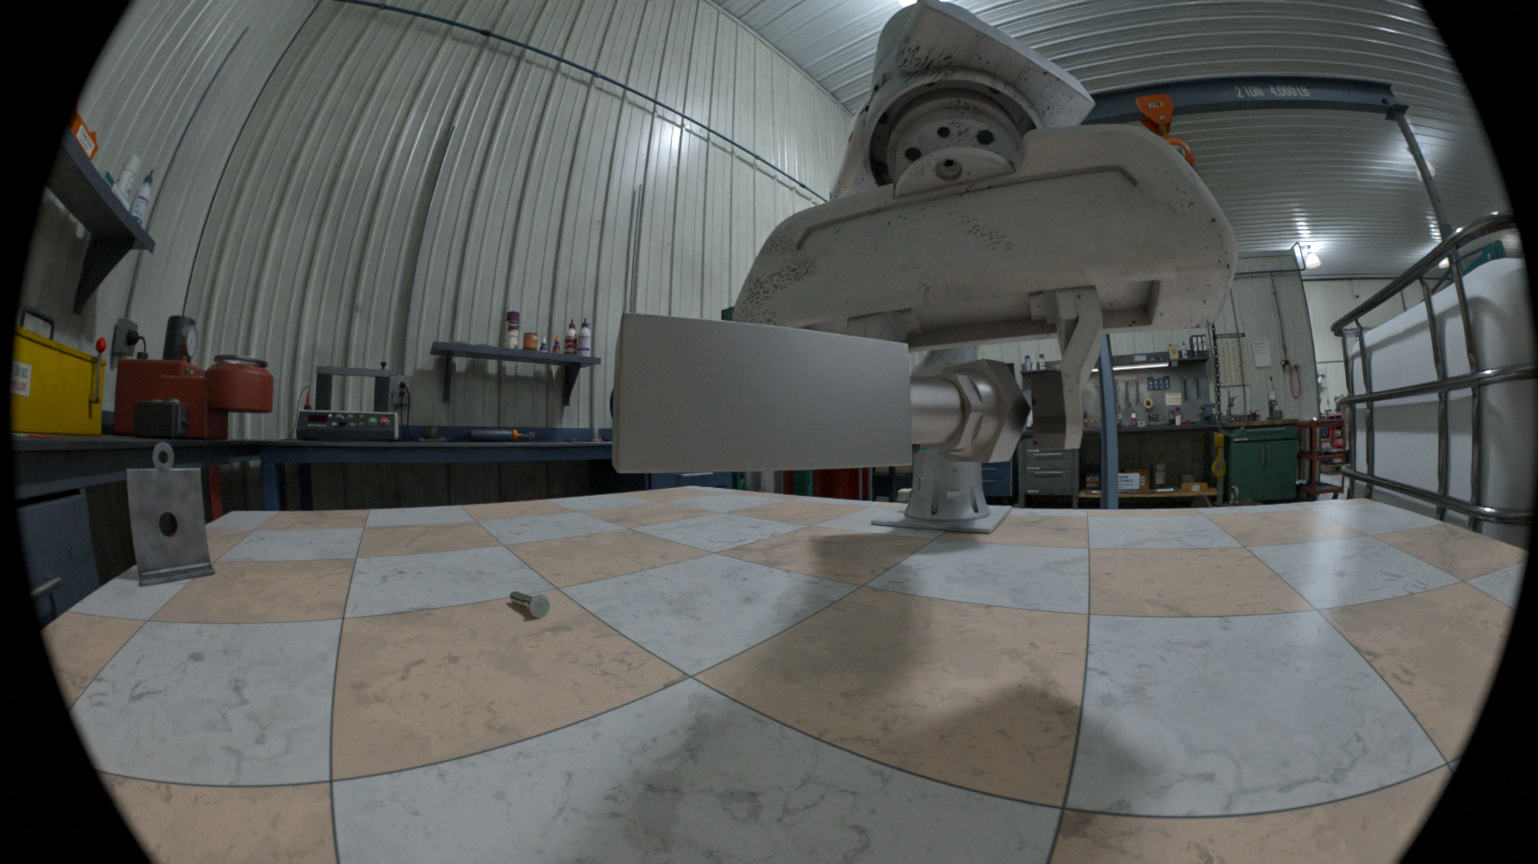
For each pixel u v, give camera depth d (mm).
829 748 170
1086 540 474
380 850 54
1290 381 2470
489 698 182
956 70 138
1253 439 2522
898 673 238
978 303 139
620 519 776
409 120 1281
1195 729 105
